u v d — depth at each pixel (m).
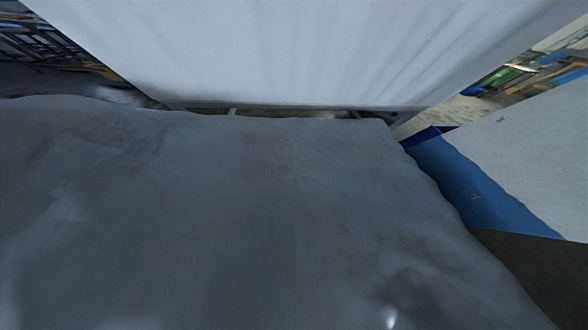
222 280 0.223
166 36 0.395
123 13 0.340
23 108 0.327
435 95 0.757
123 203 0.253
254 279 0.226
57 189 0.254
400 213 0.351
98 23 0.353
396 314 0.228
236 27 0.387
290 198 0.361
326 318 0.215
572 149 0.288
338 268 0.262
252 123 0.584
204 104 0.686
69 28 0.358
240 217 0.305
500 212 0.389
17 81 1.786
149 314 0.187
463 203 0.471
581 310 0.781
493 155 0.398
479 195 0.431
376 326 0.220
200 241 0.258
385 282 0.256
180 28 0.377
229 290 0.215
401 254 0.288
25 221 0.225
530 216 0.342
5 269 0.191
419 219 0.343
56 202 0.241
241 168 0.389
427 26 0.425
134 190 0.271
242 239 0.276
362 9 0.372
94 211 0.231
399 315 0.227
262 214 0.319
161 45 0.413
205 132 0.469
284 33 0.410
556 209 0.308
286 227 0.303
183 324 0.187
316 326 0.206
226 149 0.435
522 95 3.586
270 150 0.448
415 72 0.590
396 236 0.320
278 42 0.434
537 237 1.045
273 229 0.298
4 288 0.173
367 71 0.570
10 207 0.229
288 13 0.367
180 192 0.305
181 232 0.258
